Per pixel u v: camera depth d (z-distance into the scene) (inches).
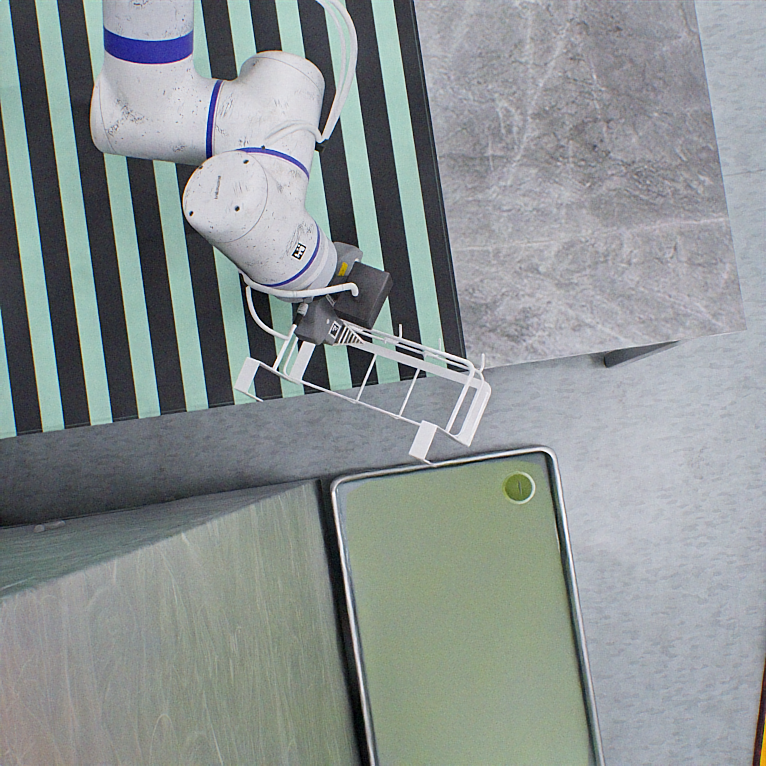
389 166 68.83
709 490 103.65
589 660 102.93
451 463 100.55
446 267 68.52
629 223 68.65
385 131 68.94
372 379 68.21
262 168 53.38
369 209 68.71
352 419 104.07
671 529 103.48
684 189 68.74
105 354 68.33
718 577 103.26
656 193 68.73
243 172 53.06
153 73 54.58
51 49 69.25
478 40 69.23
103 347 68.35
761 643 102.96
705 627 103.04
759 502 103.58
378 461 103.87
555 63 69.14
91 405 68.19
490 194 68.76
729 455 103.79
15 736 19.01
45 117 69.05
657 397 104.07
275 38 69.24
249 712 43.72
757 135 105.23
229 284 68.51
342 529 101.97
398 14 69.29
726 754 102.49
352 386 68.19
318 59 69.17
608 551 103.41
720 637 103.00
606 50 69.17
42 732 20.35
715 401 104.04
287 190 54.98
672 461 103.78
